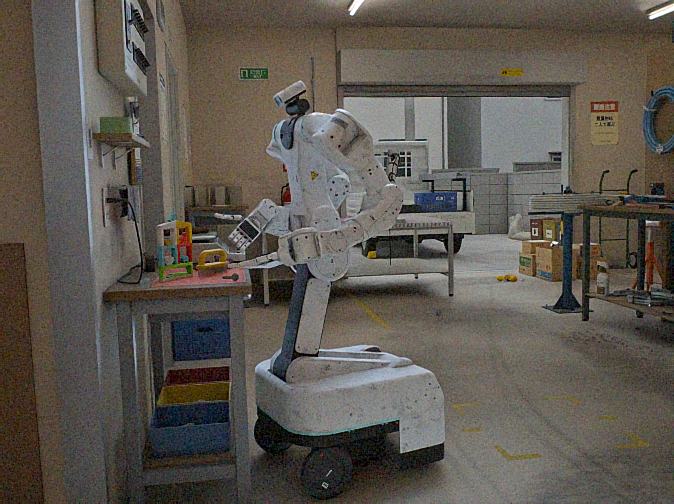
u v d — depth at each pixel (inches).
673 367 143.70
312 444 85.87
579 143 309.28
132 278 89.31
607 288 185.27
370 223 82.96
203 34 277.41
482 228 527.06
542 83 294.80
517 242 450.60
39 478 75.81
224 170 284.19
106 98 86.28
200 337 161.10
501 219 528.93
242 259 102.22
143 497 82.37
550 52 289.20
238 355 82.20
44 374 75.14
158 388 111.92
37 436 75.33
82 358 72.22
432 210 366.21
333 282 285.50
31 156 72.69
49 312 74.59
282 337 183.08
